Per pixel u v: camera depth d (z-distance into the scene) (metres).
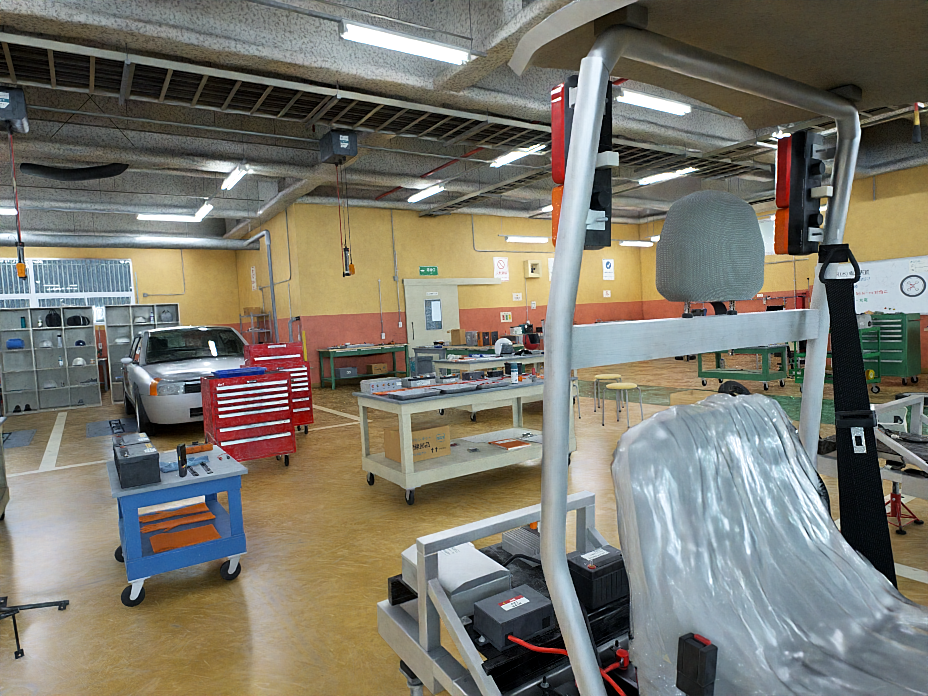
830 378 7.880
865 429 1.099
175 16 5.135
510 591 1.428
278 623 2.480
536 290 15.443
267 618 2.528
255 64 5.573
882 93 1.079
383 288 13.027
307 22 5.782
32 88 7.739
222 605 2.672
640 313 17.685
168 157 8.509
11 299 13.785
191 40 5.099
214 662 2.210
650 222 17.241
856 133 1.112
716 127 9.455
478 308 14.434
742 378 8.497
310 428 7.283
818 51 0.942
